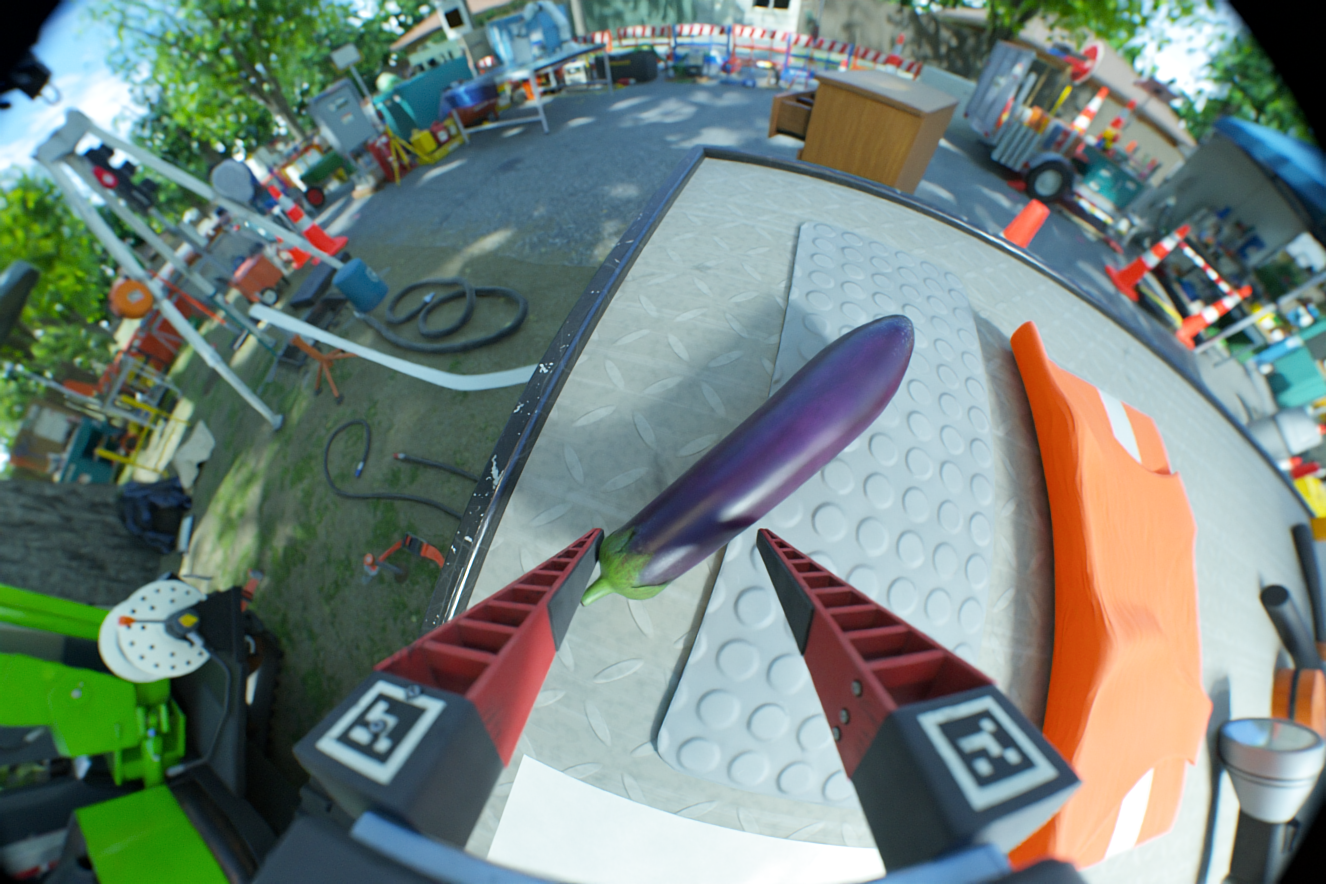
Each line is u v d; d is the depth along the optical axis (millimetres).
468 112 2650
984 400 171
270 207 2409
